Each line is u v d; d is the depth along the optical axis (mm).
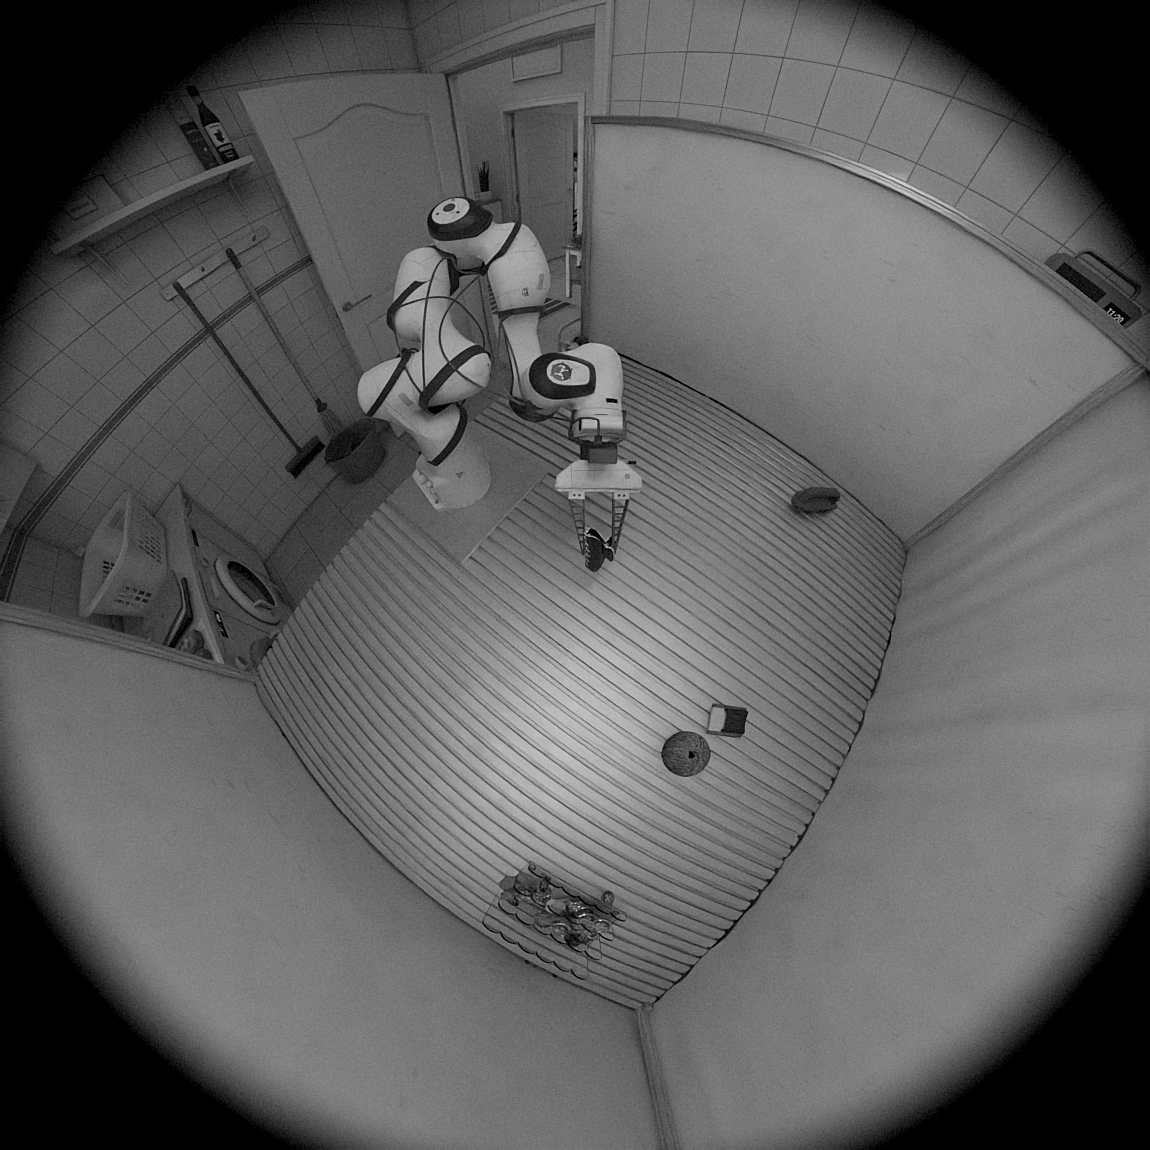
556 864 548
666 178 451
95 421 433
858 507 869
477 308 1825
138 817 142
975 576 454
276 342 1028
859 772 526
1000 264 185
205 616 675
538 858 546
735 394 931
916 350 433
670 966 424
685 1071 191
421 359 481
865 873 318
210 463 1048
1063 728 149
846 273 421
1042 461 296
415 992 231
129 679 248
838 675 687
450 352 485
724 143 315
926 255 271
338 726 623
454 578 764
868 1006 135
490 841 556
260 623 1105
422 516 810
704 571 778
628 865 542
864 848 364
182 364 658
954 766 295
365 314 1247
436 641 721
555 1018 292
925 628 582
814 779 596
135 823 134
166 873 129
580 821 581
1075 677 159
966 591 469
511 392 614
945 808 264
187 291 506
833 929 274
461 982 295
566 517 821
